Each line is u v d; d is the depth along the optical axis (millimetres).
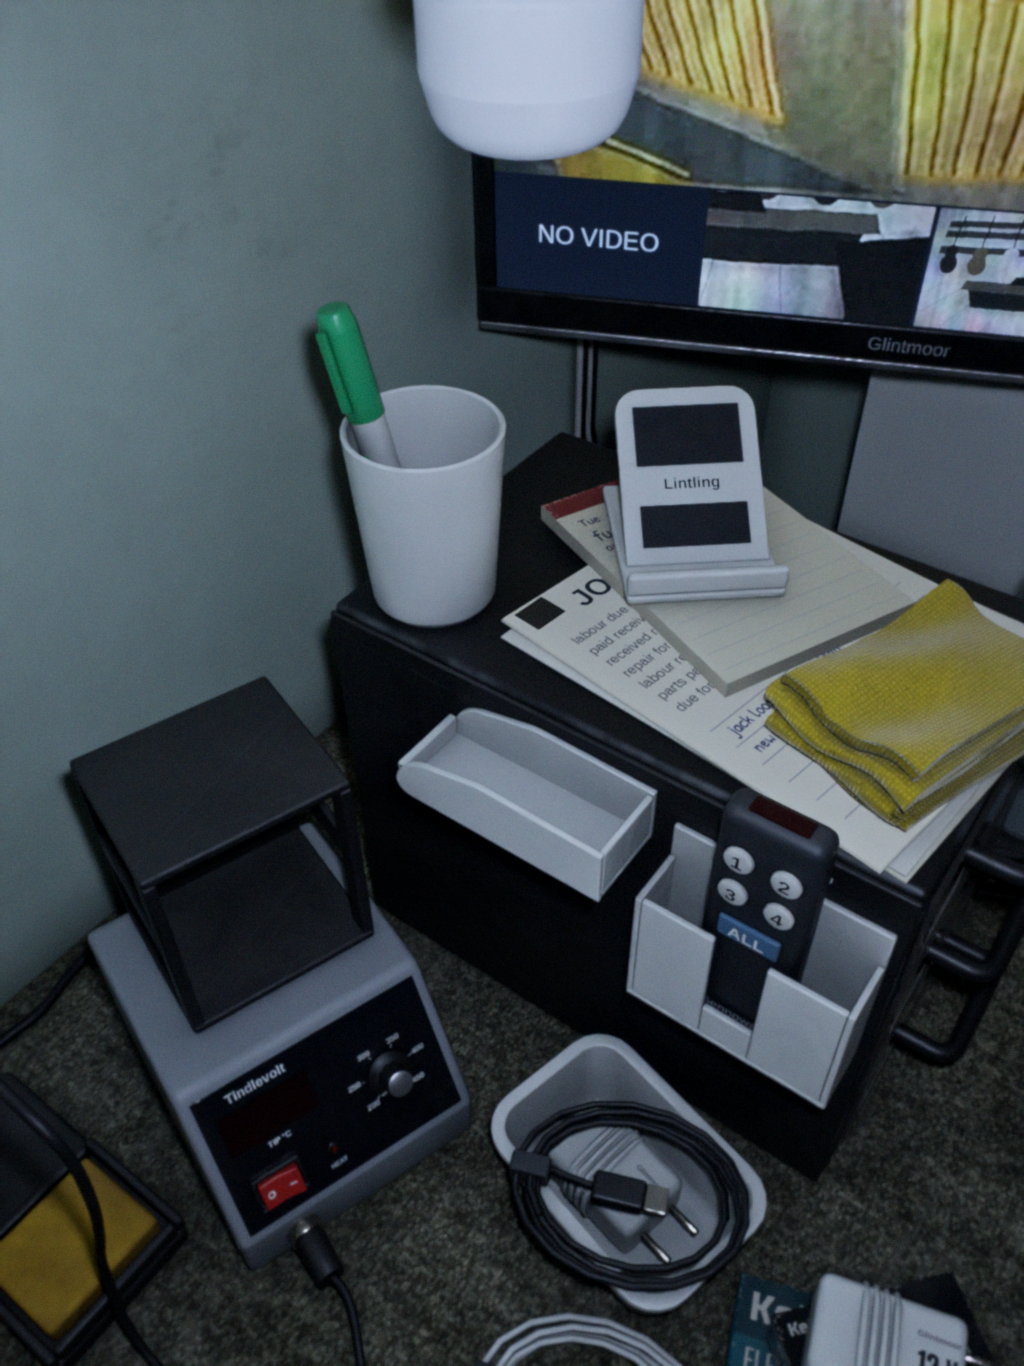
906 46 584
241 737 509
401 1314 538
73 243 507
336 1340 530
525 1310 538
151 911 464
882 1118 603
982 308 661
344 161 618
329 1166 543
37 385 521
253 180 574
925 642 470
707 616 516
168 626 651
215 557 659
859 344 690
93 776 493
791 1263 552
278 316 624
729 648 500
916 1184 578
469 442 525
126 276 536
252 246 590
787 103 614
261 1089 524
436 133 668
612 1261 501
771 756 465
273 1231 533
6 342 500
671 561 535
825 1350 466
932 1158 587
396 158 650
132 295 543
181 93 521
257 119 561
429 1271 552
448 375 771
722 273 683
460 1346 528
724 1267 551
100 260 522
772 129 625
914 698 450
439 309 735
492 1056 632
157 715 673
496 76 292
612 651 512
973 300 659
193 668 682
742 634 506
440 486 472
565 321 726
